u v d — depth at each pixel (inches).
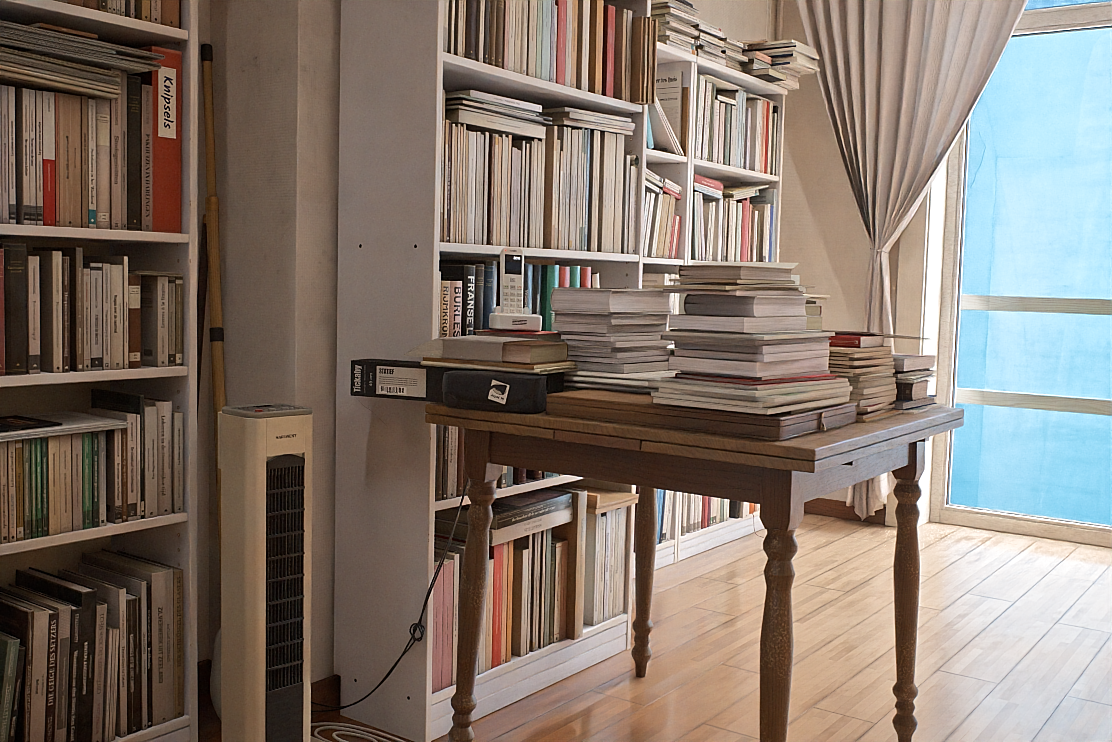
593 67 105.63
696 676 109.35
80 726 79.66
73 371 77.93
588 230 106.82
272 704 83.29
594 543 111.17
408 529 91.44
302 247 92.91
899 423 79.92
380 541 93.43
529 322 89.55
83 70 75.54
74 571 89.58
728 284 78.33
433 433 89.74
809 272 187.46
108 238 78.47
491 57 93.02
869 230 176.85
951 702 104.03
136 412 82.33
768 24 186.34
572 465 79.98
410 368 86.53
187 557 86.01
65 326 76.71
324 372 95.84
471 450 85.07
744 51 169.48
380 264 91.86
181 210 84.33
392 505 92.39
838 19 177.29
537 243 99.82
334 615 97.23
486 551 85.89
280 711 83.86
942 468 183.62
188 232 83.95
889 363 85.21
